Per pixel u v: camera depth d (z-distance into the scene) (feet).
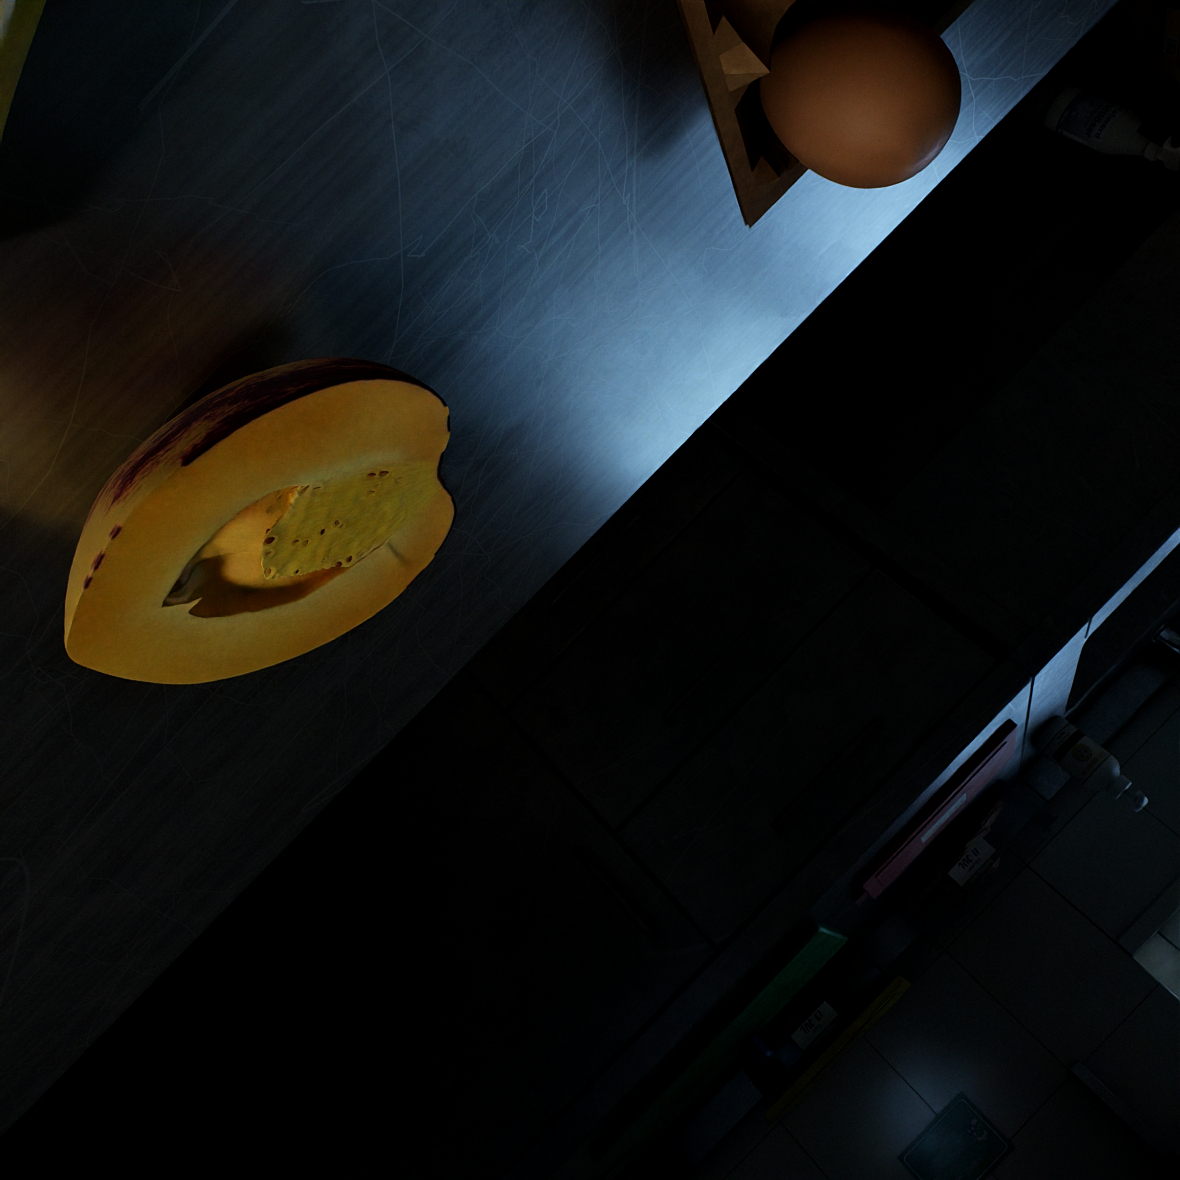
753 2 0.878
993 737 4.393
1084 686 5.593
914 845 4.565
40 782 0.968
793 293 1.278
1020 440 4.660
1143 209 7.027
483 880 4.667
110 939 1.195
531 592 1.317
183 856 1.187
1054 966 5.644
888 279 5.975
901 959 5.909
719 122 0.917
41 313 0.698
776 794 4.363
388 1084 4.485
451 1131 4.325
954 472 4.711
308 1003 4.742
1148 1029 5.402
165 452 0.709
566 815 4.643
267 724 1.135
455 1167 4.268
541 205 0.925
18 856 1.011
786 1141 5.781
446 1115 4.355
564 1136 4.131
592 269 1.019
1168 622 5.735
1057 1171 5.320
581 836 4.585
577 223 0.967
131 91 0.648
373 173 0.795
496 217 0.900
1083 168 6.715
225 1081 4.745
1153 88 6.650
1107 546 4.370
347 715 1.223
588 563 4.908
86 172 0.661
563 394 1.111
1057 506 4.500
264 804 1.226
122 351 0.753
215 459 0.711
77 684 0.923
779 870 4.251
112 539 0.697
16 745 0.921
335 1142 4.473
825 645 4.518
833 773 4.315
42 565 0.822
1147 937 5.527
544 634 5.005
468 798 4.835
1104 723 5.896
